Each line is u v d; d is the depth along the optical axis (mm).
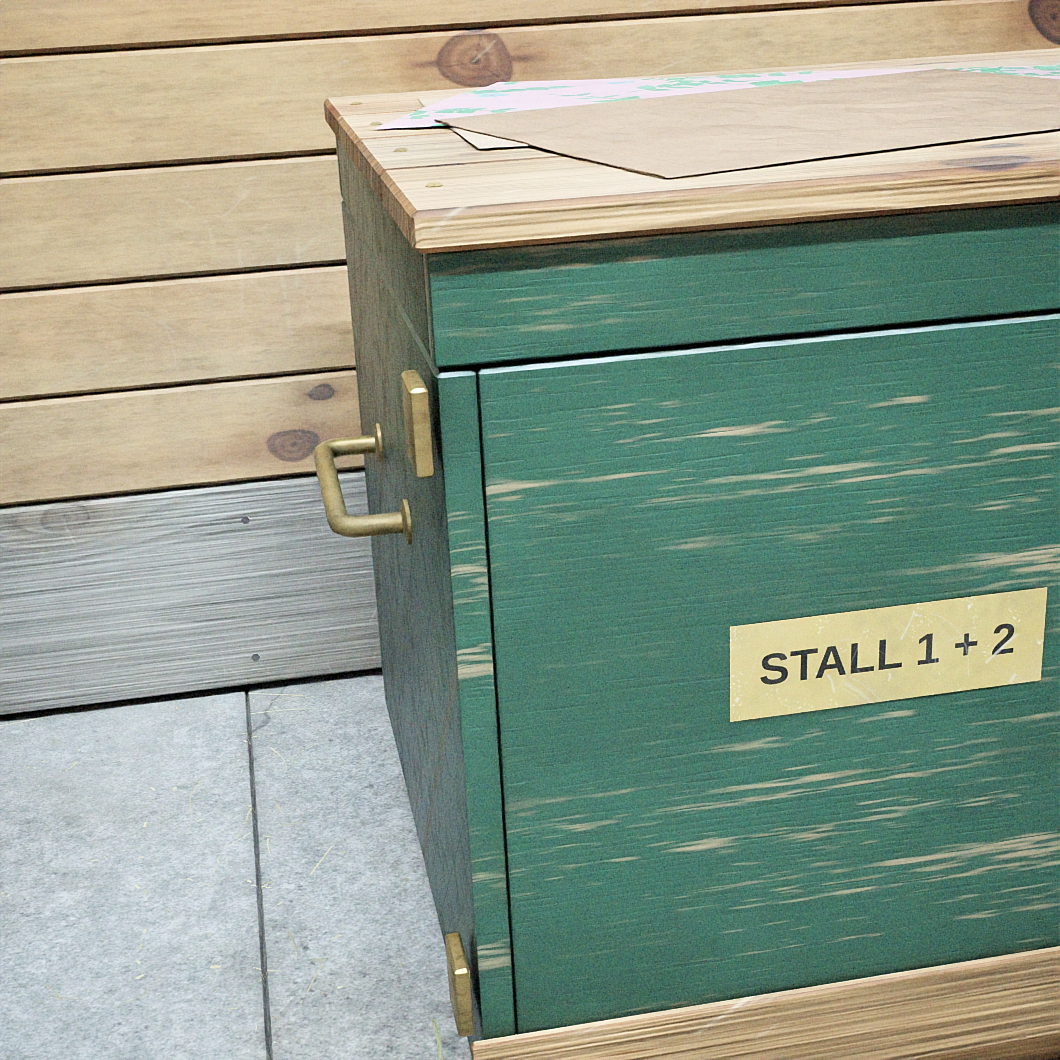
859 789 795
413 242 658
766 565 742
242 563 1333
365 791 1209
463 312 674
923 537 753
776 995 825
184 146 1211
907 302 711
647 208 668
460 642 727
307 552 1341
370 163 810
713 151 760
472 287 671
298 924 1051
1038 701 797
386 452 989
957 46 1297
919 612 766
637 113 901
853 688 774
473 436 694
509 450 699
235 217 1236
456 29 1229
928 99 898
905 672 776
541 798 763
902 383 724
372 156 819
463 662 730
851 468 734
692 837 786
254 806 1208
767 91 977
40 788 1237
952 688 784
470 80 1234
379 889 1085
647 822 778
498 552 715
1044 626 783
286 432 1302
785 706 770
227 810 1193
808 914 816
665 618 742
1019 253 713
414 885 1087
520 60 1236
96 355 1252
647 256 681
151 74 1189
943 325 719
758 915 810
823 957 827
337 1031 947
